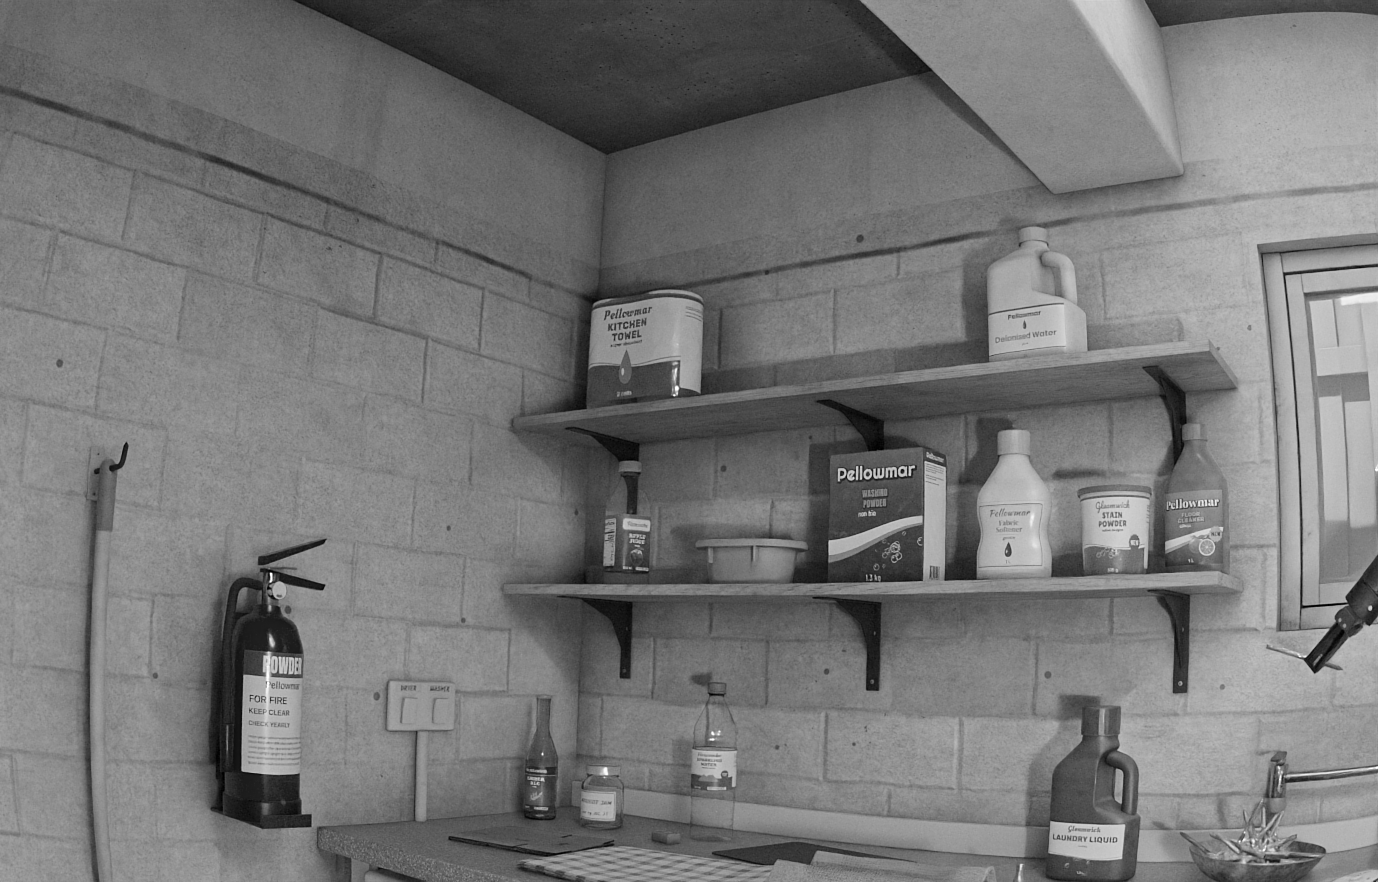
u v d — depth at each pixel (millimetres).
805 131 2177
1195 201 1697
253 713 1540
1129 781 1461
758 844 1848
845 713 1933
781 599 1912
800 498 2057
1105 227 1789
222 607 1648
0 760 1292
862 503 1800
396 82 1997
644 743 2170
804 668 1995
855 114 2115
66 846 1359
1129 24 1519
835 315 2074
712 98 2197
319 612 1797
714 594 1841
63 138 1447
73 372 1465
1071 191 1833
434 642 1990
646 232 2375
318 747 1765
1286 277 1633
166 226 1604
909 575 1728
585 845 1731
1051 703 1721
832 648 1969
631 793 2149
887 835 1828
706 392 2217
